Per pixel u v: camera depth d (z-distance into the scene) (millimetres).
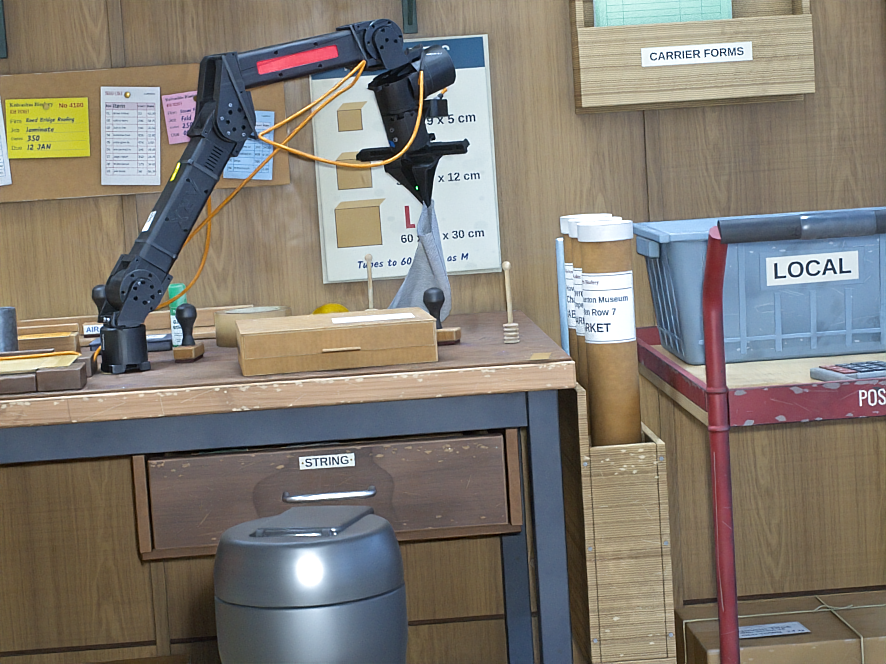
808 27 3320
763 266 3035
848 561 3507
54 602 3434
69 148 3345
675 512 3476
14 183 3349
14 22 3341
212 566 3443
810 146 3437
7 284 3380
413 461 2783
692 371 3004
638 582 2796
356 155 3135
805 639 3107
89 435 2754
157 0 3352
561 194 3420
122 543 3431
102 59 3355
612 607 2798
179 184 2904
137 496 2768
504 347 2904
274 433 2769
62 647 3449
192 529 2774
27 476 3412
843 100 3433
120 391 2710
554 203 3421
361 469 2780
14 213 3370
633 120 3416
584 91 3308
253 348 2752
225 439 2766
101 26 3350
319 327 2761
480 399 2781
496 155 3408
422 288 3186
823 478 3491
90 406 2706
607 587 2795
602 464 2778
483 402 2781
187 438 2762
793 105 3429
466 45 3378
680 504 3481
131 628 3445
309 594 830
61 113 3341
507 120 3403
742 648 3081
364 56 3004
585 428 2773
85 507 3422
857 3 3419
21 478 3411
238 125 2918
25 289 3382
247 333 2749
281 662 834
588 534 2786
